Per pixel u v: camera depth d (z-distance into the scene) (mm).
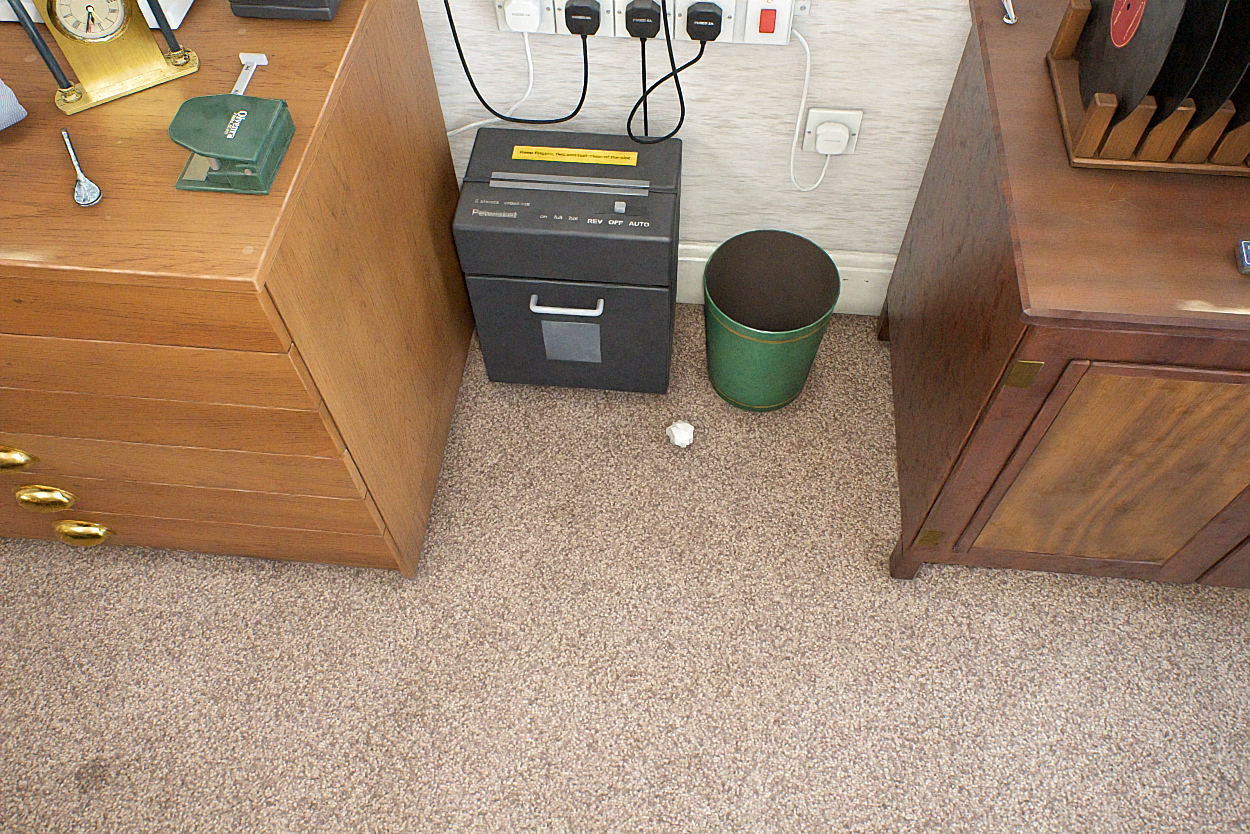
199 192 1002
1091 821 1398
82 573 1636
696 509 1686
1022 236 1032
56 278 964
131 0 1034
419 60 1440
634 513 1683
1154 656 1530
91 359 1106
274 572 1632
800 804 1416
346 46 1132
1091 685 1506
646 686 1516
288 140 1036
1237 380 1035
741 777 1439
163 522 1476
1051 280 997
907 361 1596
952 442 1285
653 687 1515
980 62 1212
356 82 1195
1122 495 1260
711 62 1486
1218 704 1487
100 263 950
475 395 1825
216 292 977
